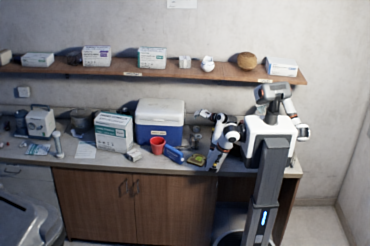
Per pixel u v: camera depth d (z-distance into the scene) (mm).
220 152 2162
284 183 2827
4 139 2556
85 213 2654
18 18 2459
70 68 2408
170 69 2469
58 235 1650
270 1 2433
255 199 2133
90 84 2749
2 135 2600
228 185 3236
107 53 2413
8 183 2513
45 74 2698
